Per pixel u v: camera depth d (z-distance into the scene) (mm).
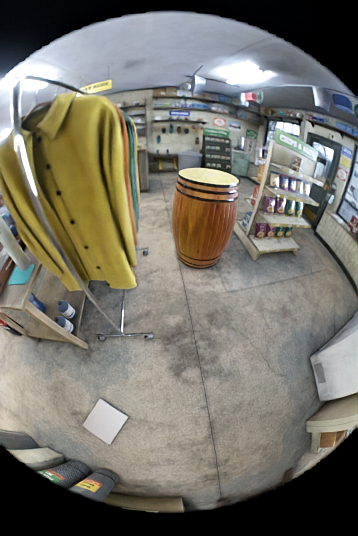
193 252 1402
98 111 221
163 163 4258
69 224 458
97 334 1015
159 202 2708
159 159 4026
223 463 339
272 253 1783
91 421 582
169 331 1158
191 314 1260
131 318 1230
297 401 583
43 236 439
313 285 1389
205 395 798
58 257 522
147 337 1060
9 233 437
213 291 1415
